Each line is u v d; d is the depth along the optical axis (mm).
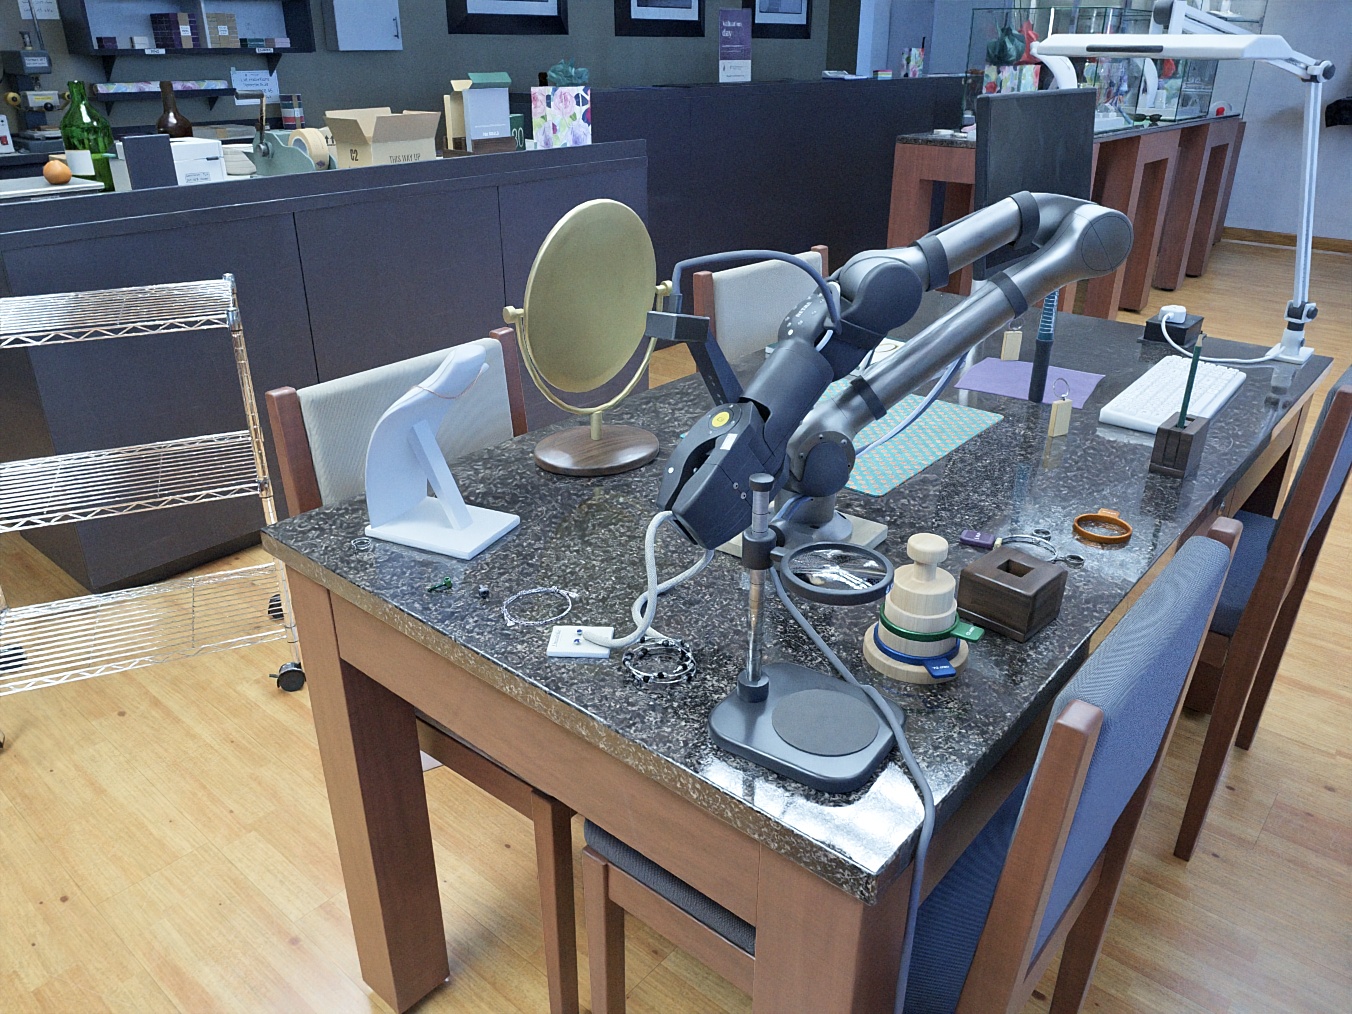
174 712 2046
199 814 1776
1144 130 4398
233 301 2067
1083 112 1886
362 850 1278
